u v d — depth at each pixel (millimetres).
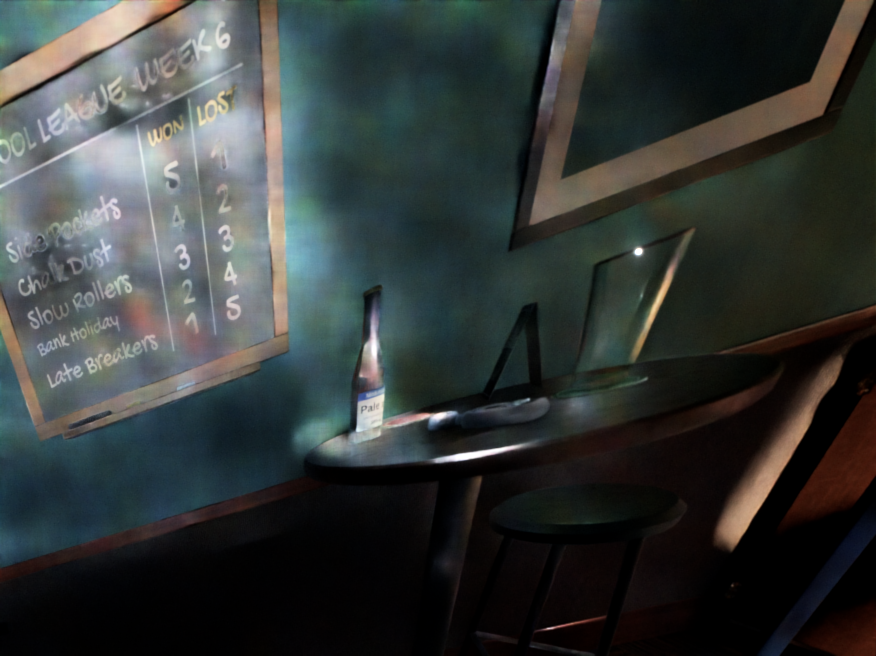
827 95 721
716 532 1170
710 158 762
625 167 775
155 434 1063
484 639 1399
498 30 695
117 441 1075
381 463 537
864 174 777
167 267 873
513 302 896
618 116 740
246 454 1085
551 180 787
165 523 1191
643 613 1318
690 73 711
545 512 886
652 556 1216
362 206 818
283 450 1077
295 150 778
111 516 1189
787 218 812
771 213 809
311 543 1220
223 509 1163
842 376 956
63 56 715
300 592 1314
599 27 687
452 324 920
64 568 1288
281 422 1040
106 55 717
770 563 1114
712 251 842
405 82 729
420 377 978
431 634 825
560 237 836
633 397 451
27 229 845
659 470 1081
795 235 825
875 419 907
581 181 787
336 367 971
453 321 917
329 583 1294
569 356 947
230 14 689
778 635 902
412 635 1397
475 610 1335
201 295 898
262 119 753
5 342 950
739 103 728
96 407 1021
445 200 810
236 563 1263
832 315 894
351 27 697
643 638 1372
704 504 1127
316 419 1034
